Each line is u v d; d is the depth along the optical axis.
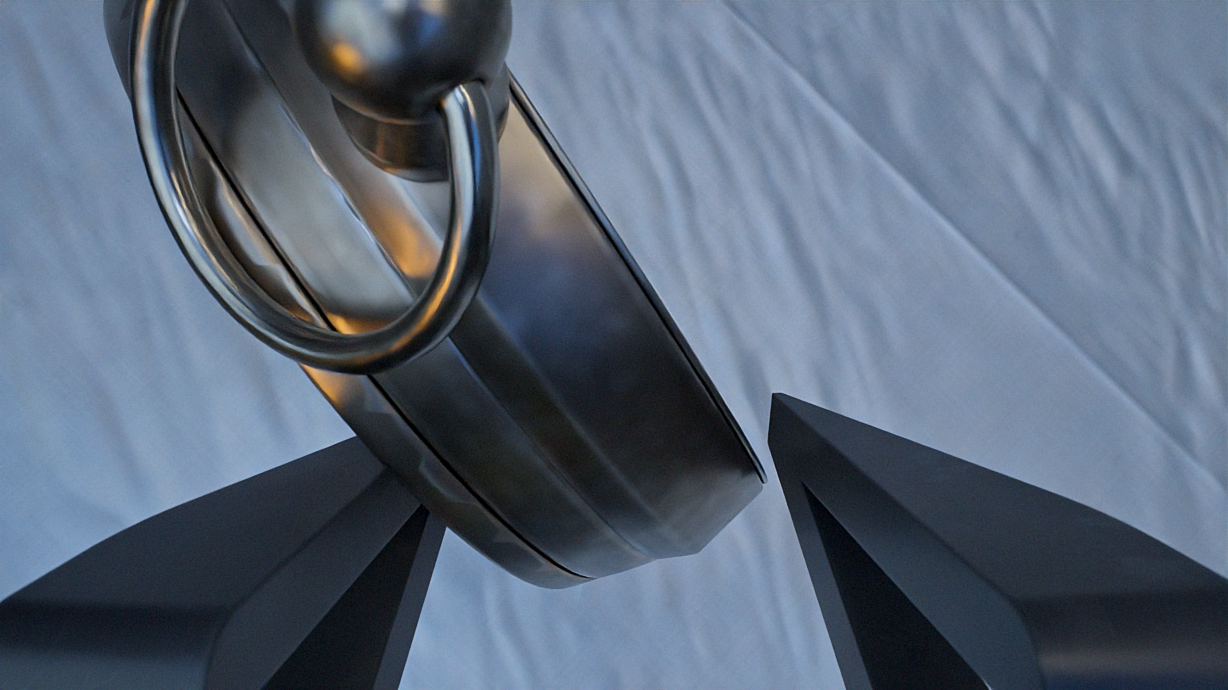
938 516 0.090
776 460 0.143
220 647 0.071
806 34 0.398
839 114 0.394
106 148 0.366
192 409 0.355
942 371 0.382
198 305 0.361
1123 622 0.071
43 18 0.371
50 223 0.360
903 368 0.381
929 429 0.378
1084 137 0.402
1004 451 0.380
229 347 0.360
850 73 0.397
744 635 0.361
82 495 0.348
